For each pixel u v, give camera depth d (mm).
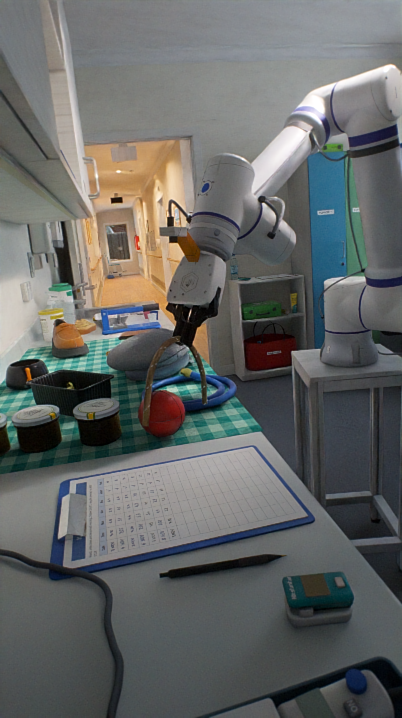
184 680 374
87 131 3607
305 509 586
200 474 696
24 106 418
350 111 1206
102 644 416
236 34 3389
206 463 728
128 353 1173
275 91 3801
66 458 800
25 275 2005
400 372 1471
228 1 2883
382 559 1746
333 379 1481
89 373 1077
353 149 1259
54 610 461
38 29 574
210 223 860
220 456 747
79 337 1564
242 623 425
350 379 1483
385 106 1146
